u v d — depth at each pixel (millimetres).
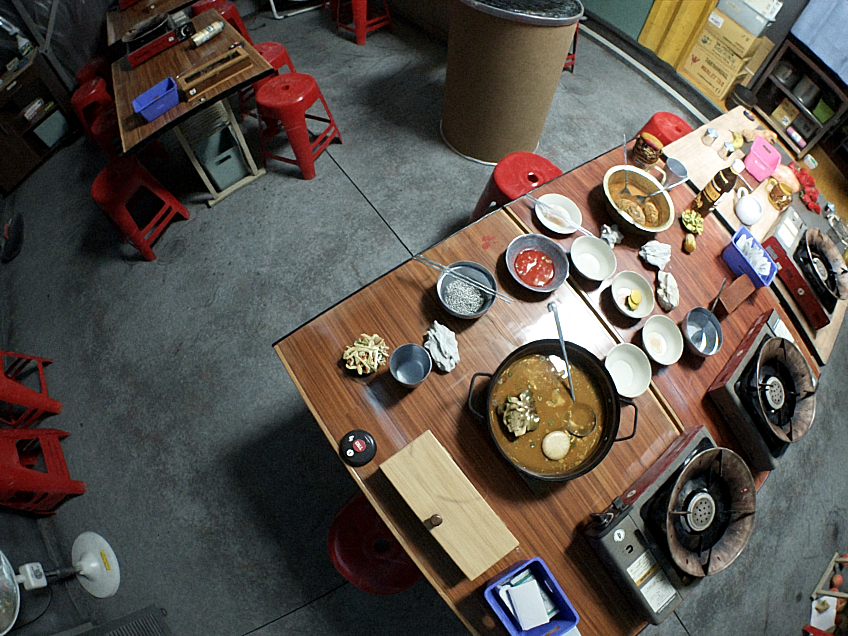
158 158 2012
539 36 1204
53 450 1241
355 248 1773
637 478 751
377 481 751
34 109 1751
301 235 1796
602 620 641
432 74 2252
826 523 1278
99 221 1853
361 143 2006
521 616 612
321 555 1332
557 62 1368
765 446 681
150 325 1631
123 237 1650
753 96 1824
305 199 1869
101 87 1756
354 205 1856
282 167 1947
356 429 775
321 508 1397
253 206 1857
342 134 2032
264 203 1863
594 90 2283
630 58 2391
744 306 903
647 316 882
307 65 2302
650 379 784
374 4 2675
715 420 792
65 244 1803
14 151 1753
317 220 1825
